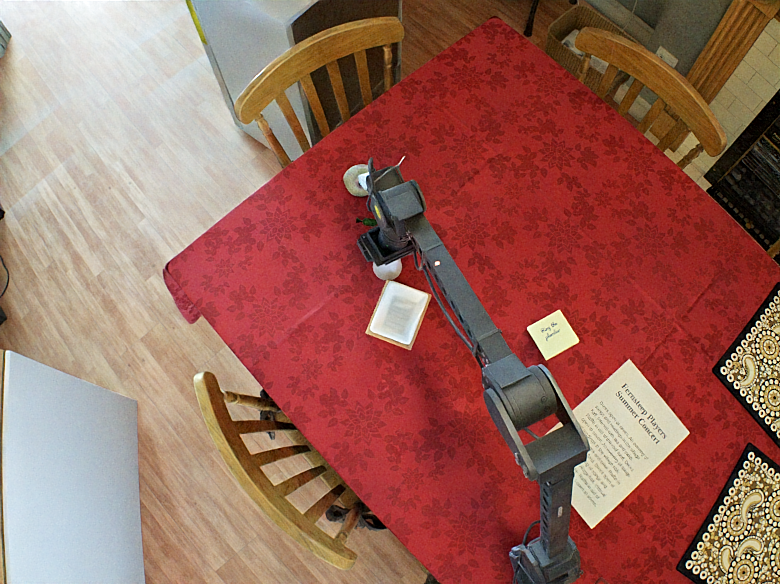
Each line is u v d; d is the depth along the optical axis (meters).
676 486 1.116
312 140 1.877
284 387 1.187
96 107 2.302
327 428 1.161
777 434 1.140
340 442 1.153
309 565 1.750
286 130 1.932
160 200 2.154
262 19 1.405
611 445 1.145
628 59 1.389
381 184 1.026
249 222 1.304
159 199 2.155
